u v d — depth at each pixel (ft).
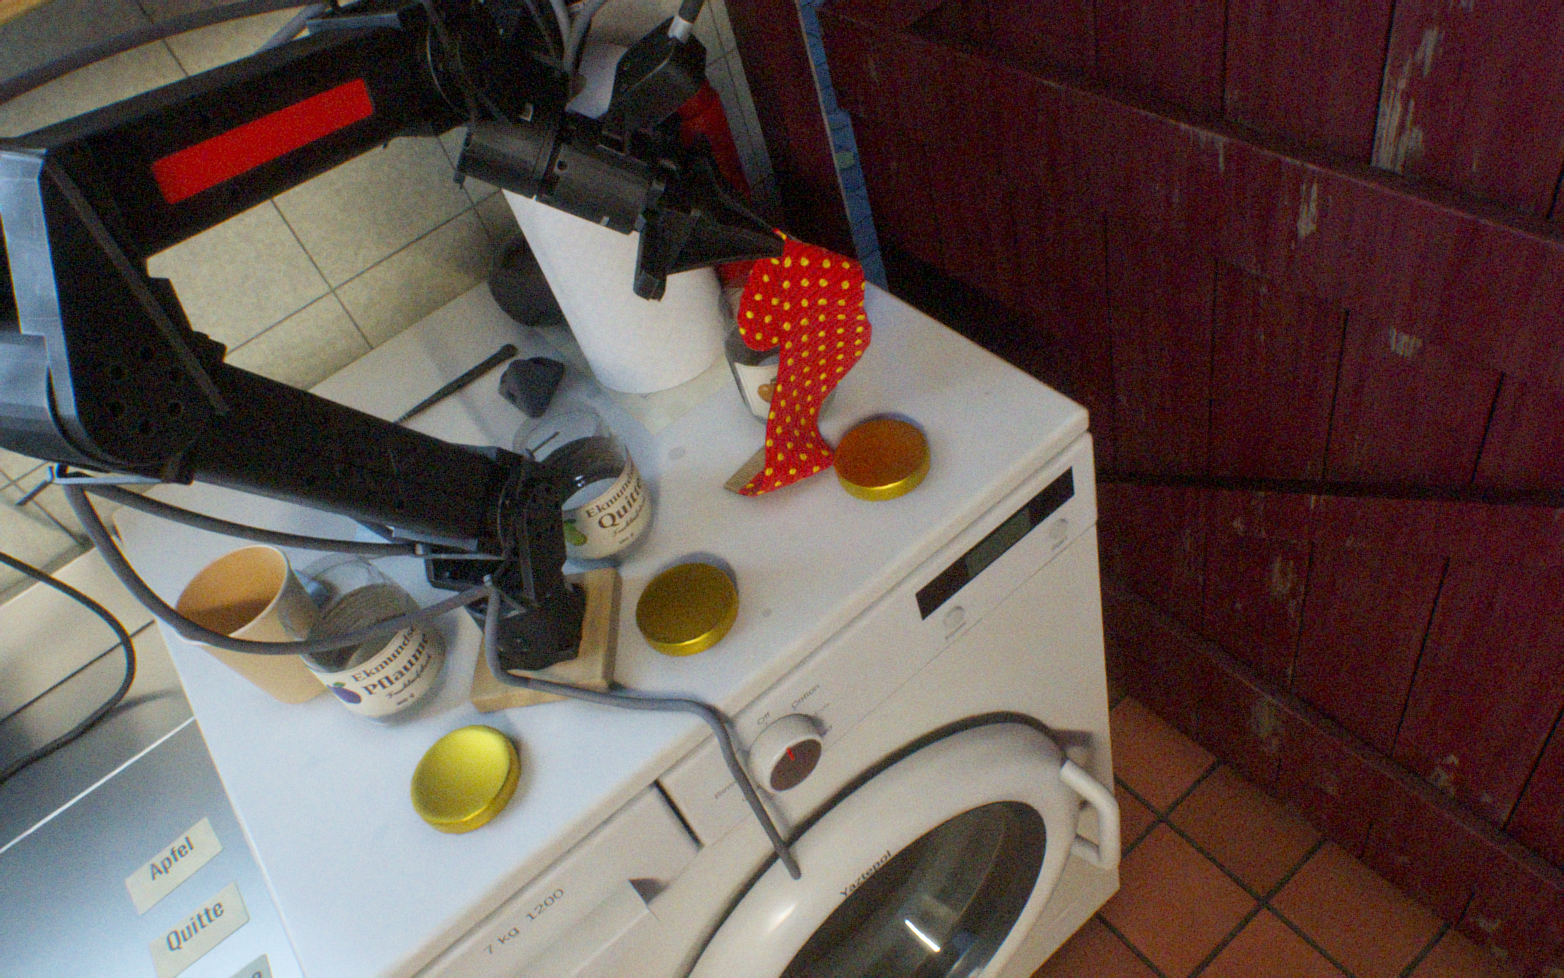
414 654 2.345
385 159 3.264
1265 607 3.824
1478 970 4.091
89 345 1.313
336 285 3.358
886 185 4.040
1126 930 4.465
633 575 2.549
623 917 2.304
